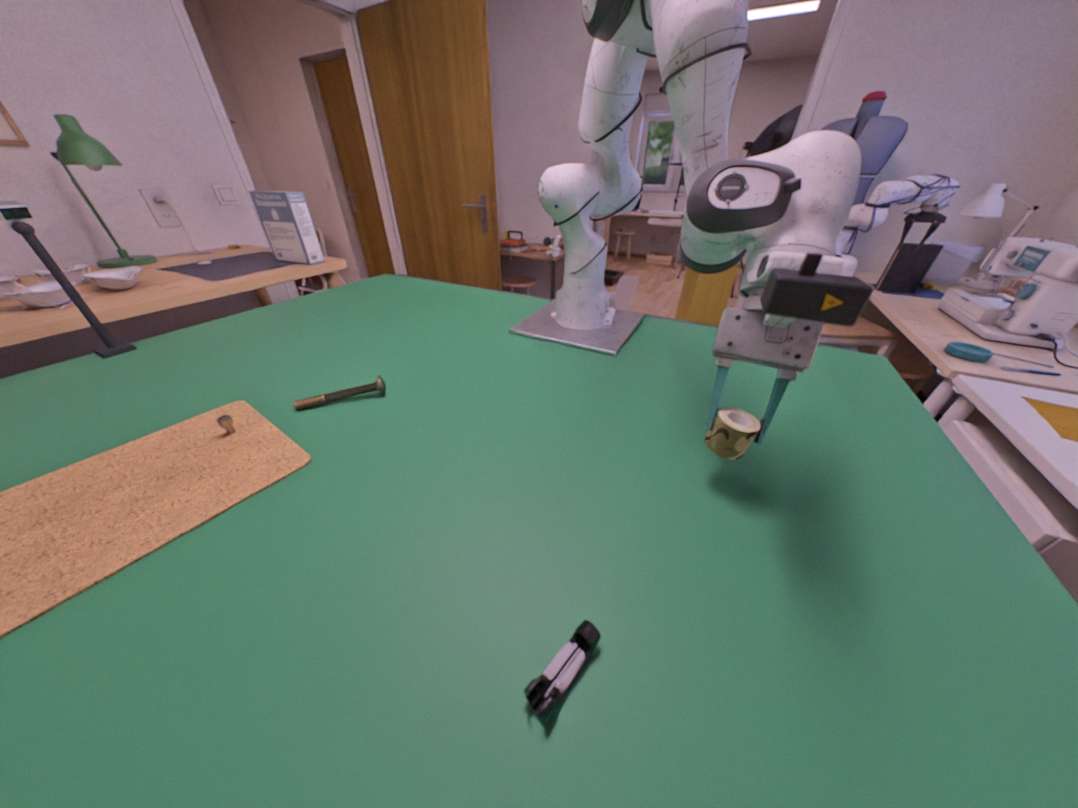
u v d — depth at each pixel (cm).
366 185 304.6
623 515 44.3
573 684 29.5
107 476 48.7
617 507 45.3
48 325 82.0
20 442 55.4
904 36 154.5
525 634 32.7
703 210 40.0
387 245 328.6
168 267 129.0
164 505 44.6
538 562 38.8
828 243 36.8
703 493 47.4
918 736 26.8
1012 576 37.7
